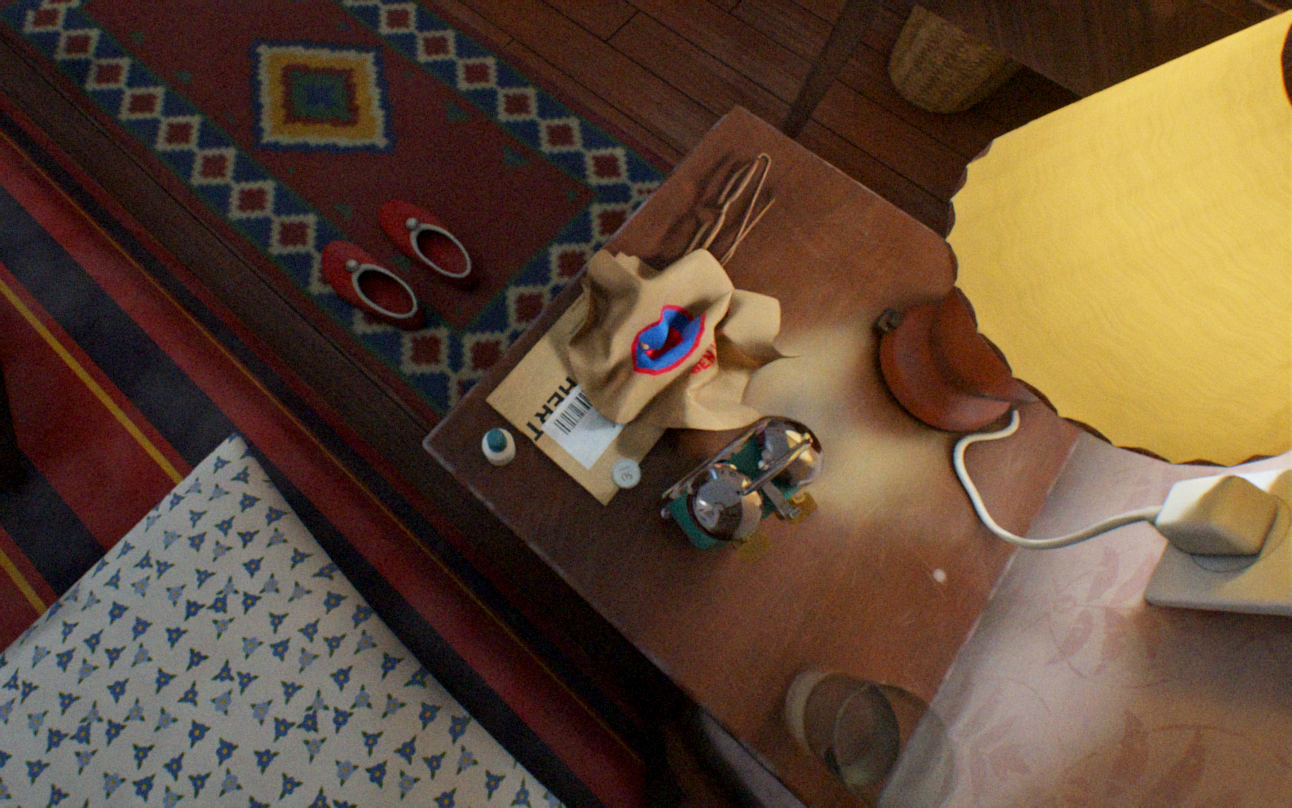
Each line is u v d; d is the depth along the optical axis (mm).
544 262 1271
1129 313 298
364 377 1191
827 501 518
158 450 650
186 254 1284
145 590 509
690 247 596
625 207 1316
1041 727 405
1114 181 299
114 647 489
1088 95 682
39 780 454
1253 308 265
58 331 696
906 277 590
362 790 453
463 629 601
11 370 682
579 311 574
